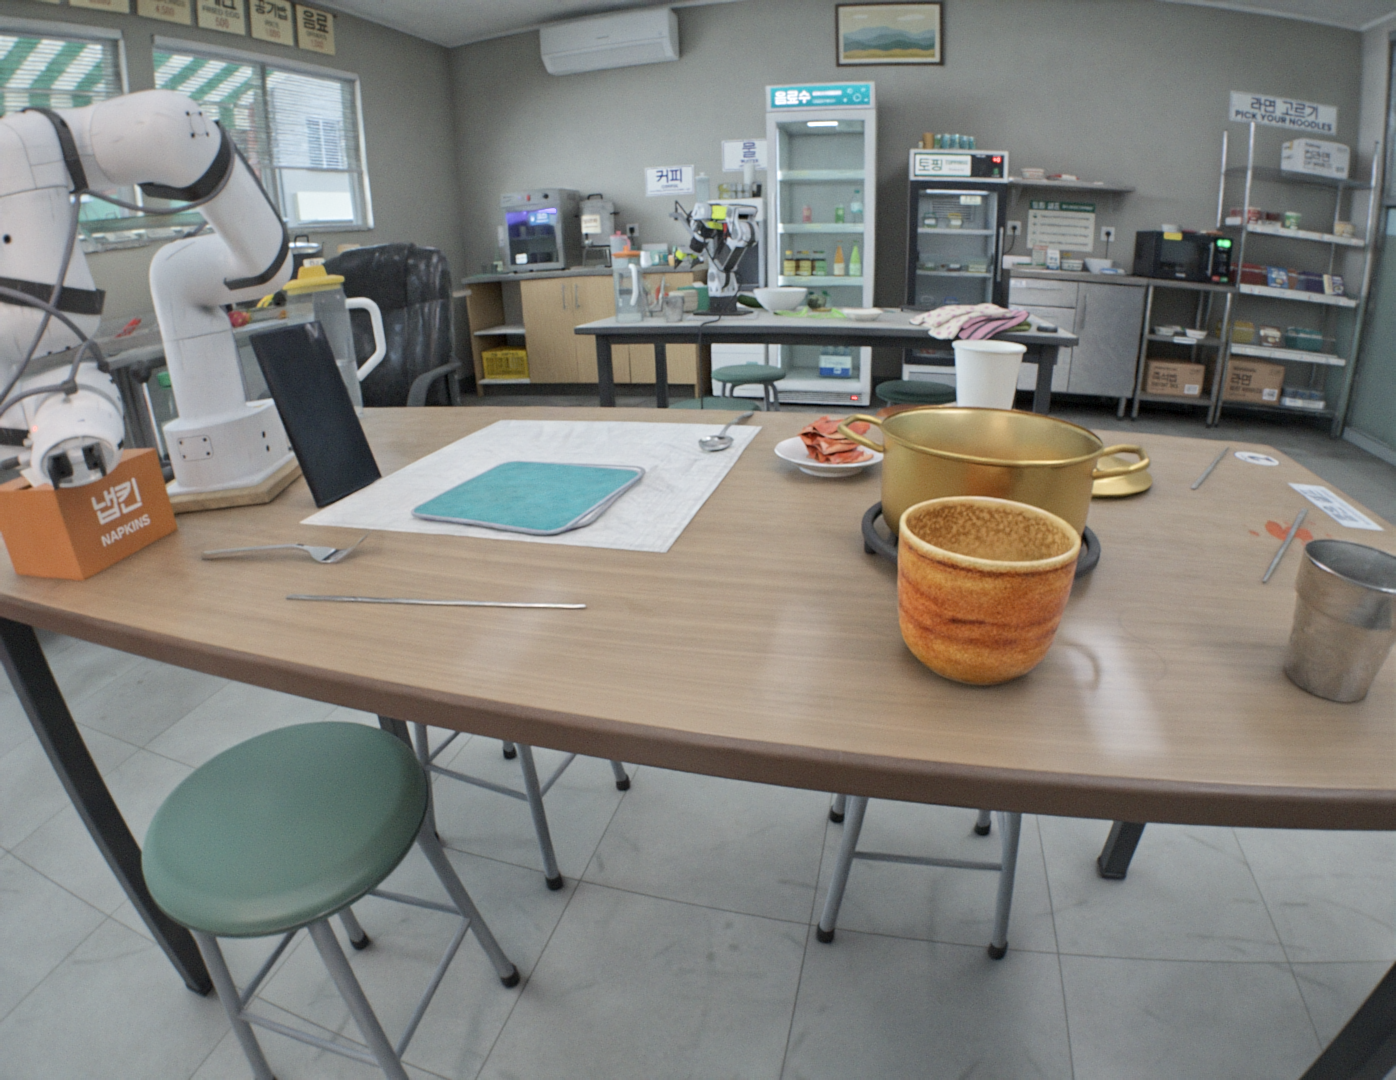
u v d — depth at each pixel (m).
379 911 1.100
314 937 0.617
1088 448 0.512
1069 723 0.347
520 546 0.591
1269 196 3.744
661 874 1.187
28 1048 0.760
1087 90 3.839
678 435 0.907
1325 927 0.917
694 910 1.113
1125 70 3.717
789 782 0.350
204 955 0.682
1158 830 1.183
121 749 1.466
